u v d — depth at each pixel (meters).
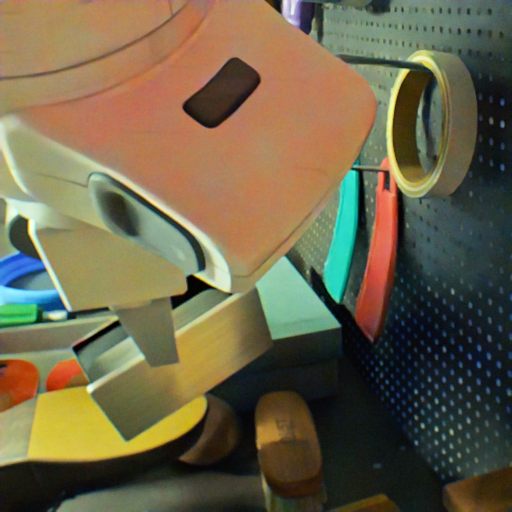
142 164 0.149
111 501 0.474
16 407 0.450
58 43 0.142
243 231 0.148
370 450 0.548
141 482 0.500
